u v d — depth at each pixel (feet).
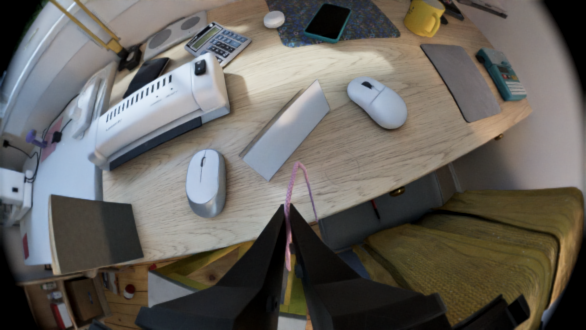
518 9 0.537
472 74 0.969
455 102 0.928
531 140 1.014
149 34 1.278
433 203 1.666
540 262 0.207
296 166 0.366
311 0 1.211
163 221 0.857
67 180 0.926
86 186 0.893
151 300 0.786
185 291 0.804
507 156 1.436
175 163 0.931
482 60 0.973
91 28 0.786
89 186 0.890
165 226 0.850
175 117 0.855
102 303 2.566
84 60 1.024
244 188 0.877
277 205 0.850
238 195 0.871
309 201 0.846
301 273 0.224
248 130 0.946
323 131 0.922
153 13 1.098
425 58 1.021
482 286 0.318
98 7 0.673
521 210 0.506
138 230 0.850
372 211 1.678
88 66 1.117
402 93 0.955
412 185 1.700
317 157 0.892
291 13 1.168
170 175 0.916
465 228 0.753
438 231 0.889
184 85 0.795
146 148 0.852
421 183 1.701
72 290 1.933
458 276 0.434
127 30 1.093
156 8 1.068
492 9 0.674
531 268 0.222
